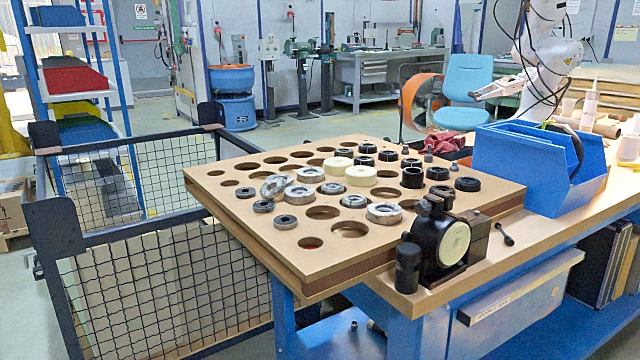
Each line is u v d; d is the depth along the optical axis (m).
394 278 0.855
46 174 2.119
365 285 0.990
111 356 1.539
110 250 1.371
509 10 5.028
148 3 8.234
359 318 1.715
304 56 5.843
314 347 1.566
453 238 0.792
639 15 4.172
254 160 1.362
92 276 1.373
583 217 1.105
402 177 1.140
